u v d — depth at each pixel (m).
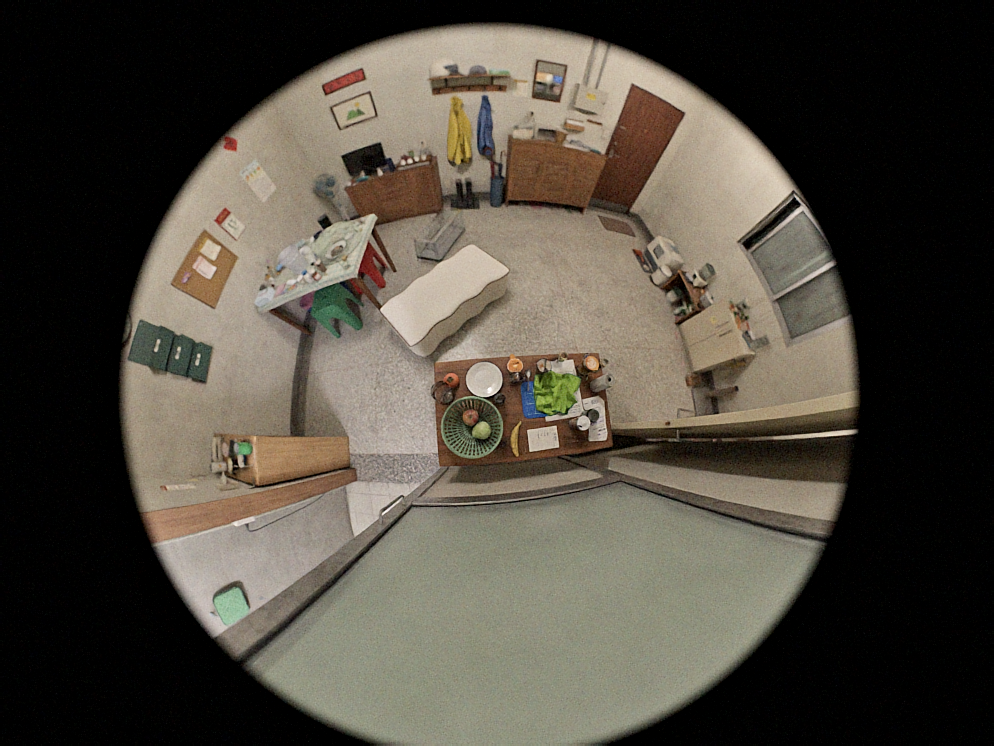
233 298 0.784
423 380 1.720
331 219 1.812
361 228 1.161
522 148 1.294
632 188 1.762
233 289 0.762
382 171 1.394
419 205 1.959
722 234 1.005
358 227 1.185
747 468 0.389
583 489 0.689
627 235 2.174
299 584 0.165
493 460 0.919
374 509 1.503
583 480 0.812
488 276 1.507
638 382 1.745
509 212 2.161
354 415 1.654
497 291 1.670
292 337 1.574
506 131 1.226
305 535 0.889
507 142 1.379
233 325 0.835
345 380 1.712
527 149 1.286
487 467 1.396
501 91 0.704
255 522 0.553
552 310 1.862
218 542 0.284
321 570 0.223
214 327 0.653
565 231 2.109
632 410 1.693
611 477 0.737
